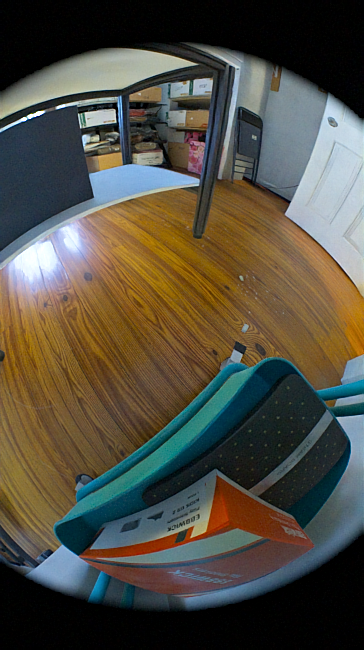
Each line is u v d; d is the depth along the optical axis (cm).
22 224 24.5
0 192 14.3
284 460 12.1
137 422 32.3
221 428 20.2
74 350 38.8
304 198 59.7
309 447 11.5
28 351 37.8
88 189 29.3
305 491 9.0
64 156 17.9
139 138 80.0
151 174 42.4
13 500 14.8
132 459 21.2
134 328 41.9
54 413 31.5
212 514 7.0
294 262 58.0
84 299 45.5
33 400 32.1
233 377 21.6
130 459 21.2
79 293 46.4
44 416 30.7
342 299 51.4
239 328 42.6
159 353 39.3
